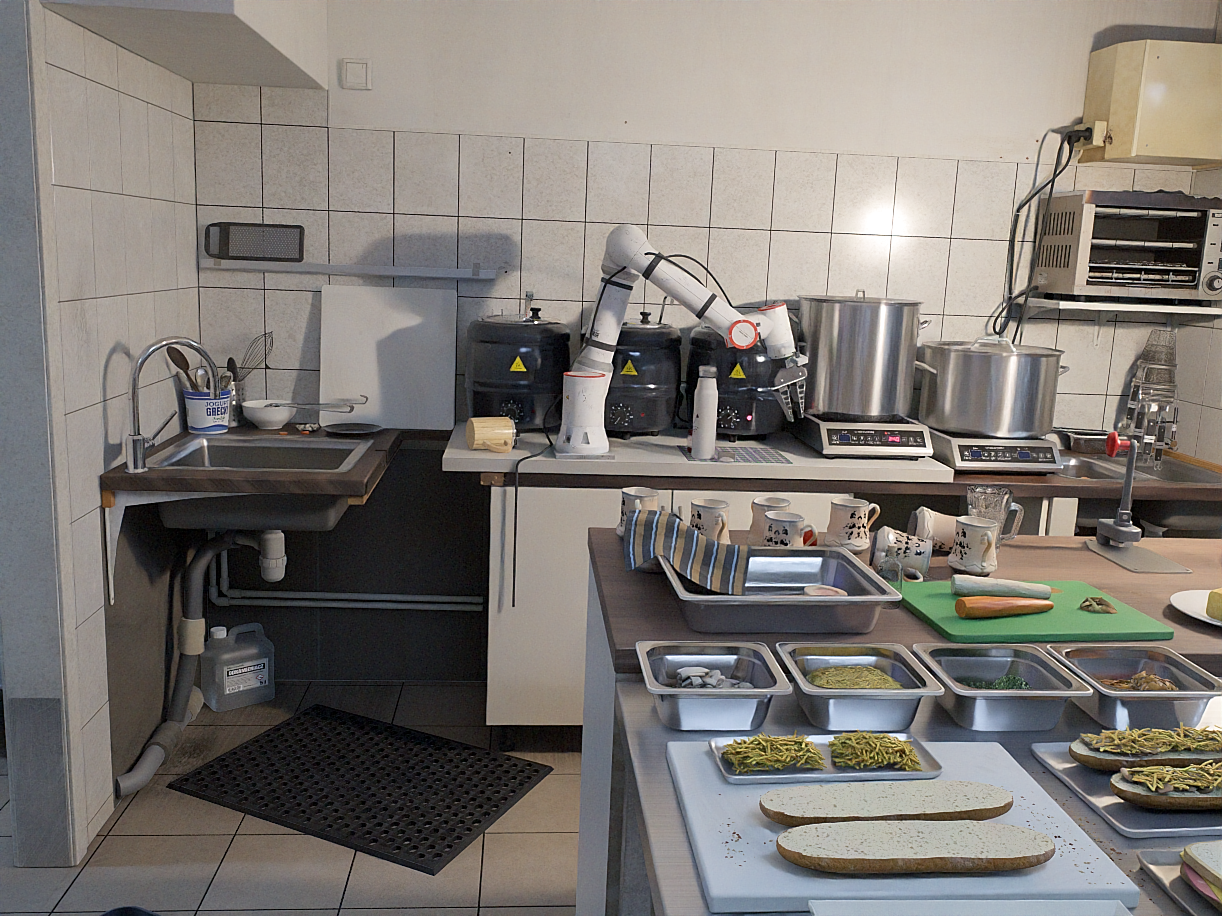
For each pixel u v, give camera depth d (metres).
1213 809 1.136
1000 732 1.330
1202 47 3.172
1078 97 3.413
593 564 1.912
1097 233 3.454
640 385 3.127
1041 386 3.124
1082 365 3.575
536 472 2.865
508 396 3.106
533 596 2.941
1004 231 3.469
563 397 2.919
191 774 2.878
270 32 2.494
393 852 2.548
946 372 3.185
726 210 3.383
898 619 1.618
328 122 3.235
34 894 2.349
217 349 3.333
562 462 2.866
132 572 2.794
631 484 2.905
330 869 2.490
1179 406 3.539
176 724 3.025
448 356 3.349
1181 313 3.510
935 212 3.439
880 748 1.168
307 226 3.287
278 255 3.269
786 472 2.922
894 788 1.081
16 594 2.327
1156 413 3.444
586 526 2.916
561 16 3.239
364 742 3.110
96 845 2.547
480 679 3.606
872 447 3.019
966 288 3.494
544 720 3.011
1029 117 3.412
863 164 3.392
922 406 3.308
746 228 3.399
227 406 3.156
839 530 1.959
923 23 3.330
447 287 3.356
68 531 2.361
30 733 2.386
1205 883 0.980
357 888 2.420
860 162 3.390
